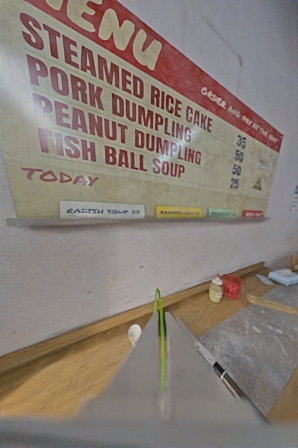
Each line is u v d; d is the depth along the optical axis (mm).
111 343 372
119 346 364
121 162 328
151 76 319
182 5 333
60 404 253
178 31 342
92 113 279
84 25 245
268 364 326
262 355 347
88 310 387
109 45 269
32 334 329
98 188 316
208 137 446
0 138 225
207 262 627
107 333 403
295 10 545
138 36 289
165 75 334
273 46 527
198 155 442
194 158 436
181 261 537
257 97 547
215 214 535
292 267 970
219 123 456
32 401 256
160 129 359
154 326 97
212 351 355
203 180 478
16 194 249
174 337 81
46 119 247
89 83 266
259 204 720
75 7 235
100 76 272
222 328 427
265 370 313
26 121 236
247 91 511
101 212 320
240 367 319
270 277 760
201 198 492
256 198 690
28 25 214
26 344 327
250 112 522
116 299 426
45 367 312
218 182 519
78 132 274
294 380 296
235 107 477
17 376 295
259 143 597
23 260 288
